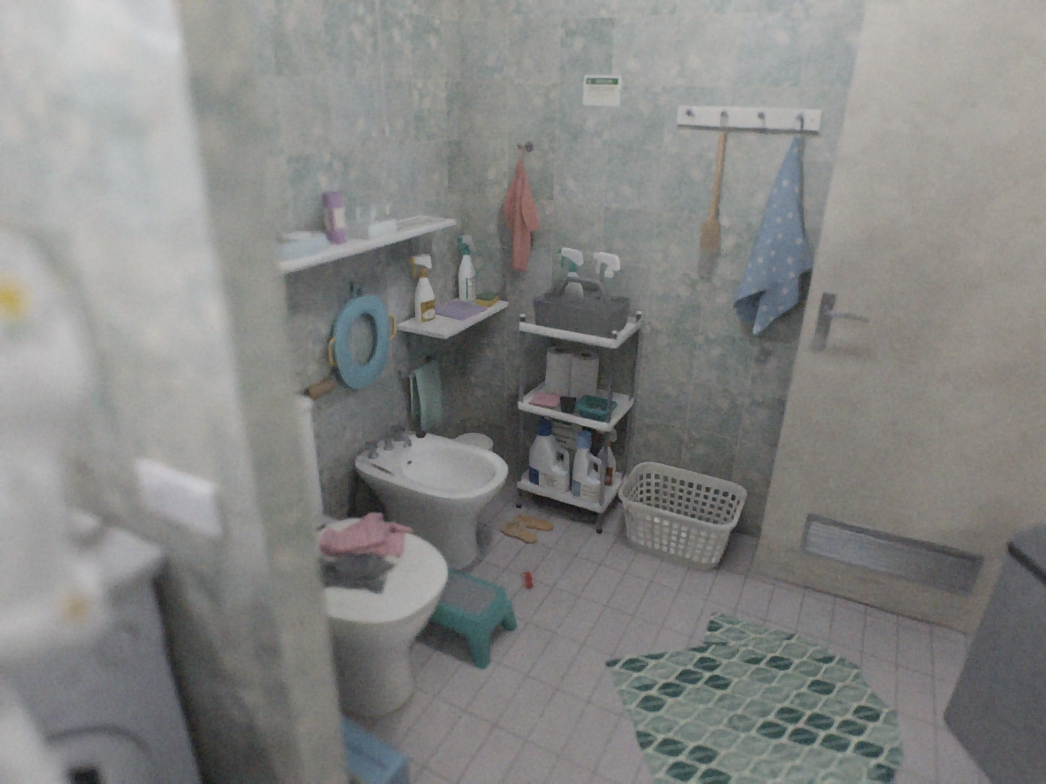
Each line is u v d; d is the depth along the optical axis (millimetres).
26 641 571
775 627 2242
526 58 2423
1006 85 1670
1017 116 1683
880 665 2102
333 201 1982
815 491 2272
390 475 2329
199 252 831
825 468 2227
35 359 554
